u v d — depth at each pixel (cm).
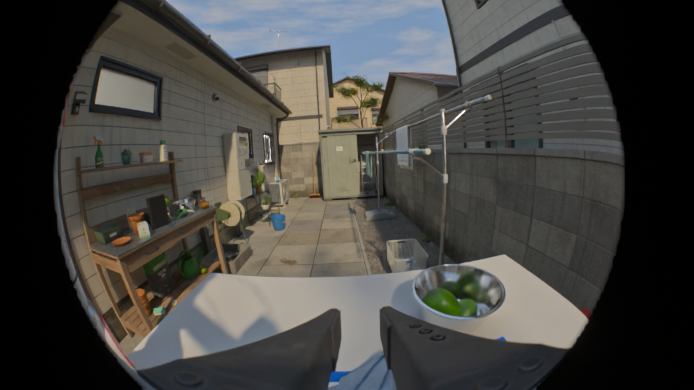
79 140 73.1
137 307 80.5
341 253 268.2
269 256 265.5
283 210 507.7
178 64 191.0
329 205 534.7
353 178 576.9
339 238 319.2
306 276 216.3
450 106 213.1
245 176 343.6
